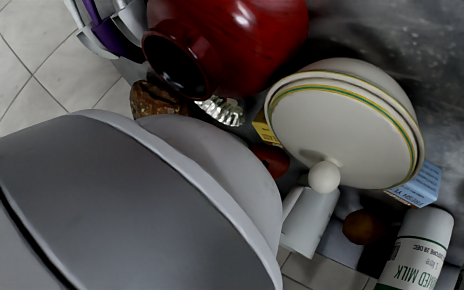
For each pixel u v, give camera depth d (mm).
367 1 98
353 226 299
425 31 86
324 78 100
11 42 263
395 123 86
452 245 228
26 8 259
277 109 135
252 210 54
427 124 135
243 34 107
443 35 78
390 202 263
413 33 93
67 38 392
